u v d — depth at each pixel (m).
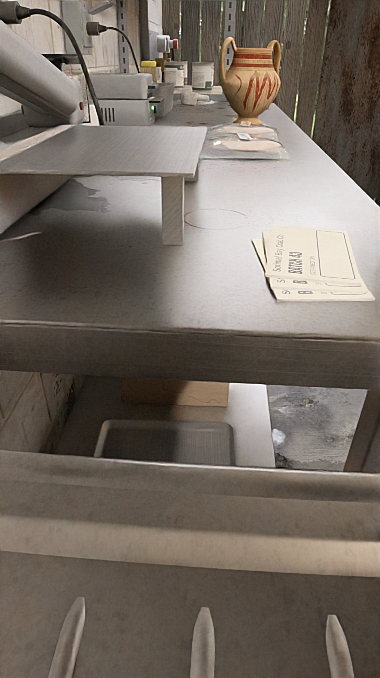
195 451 1.053
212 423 1.105
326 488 0.189
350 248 0.406
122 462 0.199
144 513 0.179
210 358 0.310
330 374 0.310
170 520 0.176
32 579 0.161
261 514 0.179
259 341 0.299
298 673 0.137
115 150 0.459
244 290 0.346
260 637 0.146
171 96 1.351
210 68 1.786
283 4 2.793
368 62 2.918
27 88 0.469
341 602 0.156
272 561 0.167
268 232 0.444
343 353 0.300
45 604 0.154
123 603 0.155
